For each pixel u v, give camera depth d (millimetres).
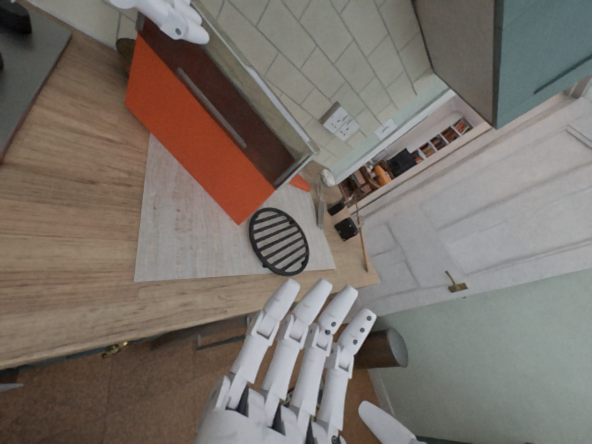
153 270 272
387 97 718
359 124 796
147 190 321
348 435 1307
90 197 265
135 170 325
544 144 1106
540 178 1095
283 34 480
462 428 1278
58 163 260
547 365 1079
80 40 376
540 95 464
